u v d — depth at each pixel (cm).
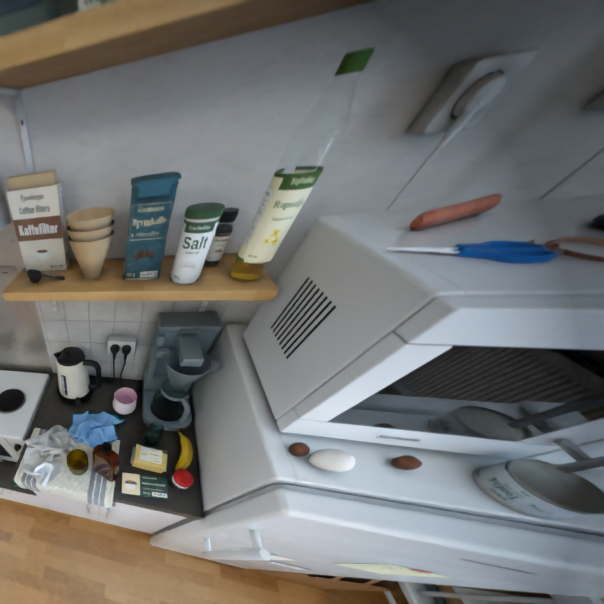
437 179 40.1
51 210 50.7
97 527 144.4
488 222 30.5
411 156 38.8
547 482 30.4
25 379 106.3
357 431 37.1
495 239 27.5
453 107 32.5
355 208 45.1
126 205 52.6
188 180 47.1
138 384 98.0
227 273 48.8
